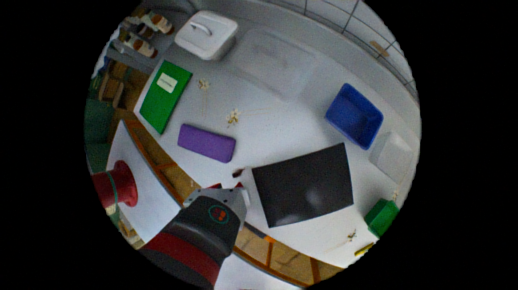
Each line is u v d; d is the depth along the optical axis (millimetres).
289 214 304
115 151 443
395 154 262
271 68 343
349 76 302
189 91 386
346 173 284
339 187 285
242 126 349
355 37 221
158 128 385
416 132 232
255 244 1152
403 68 172
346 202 277
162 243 86
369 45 209
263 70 346
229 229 117
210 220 112
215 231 104
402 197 240
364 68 252
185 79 374
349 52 246
